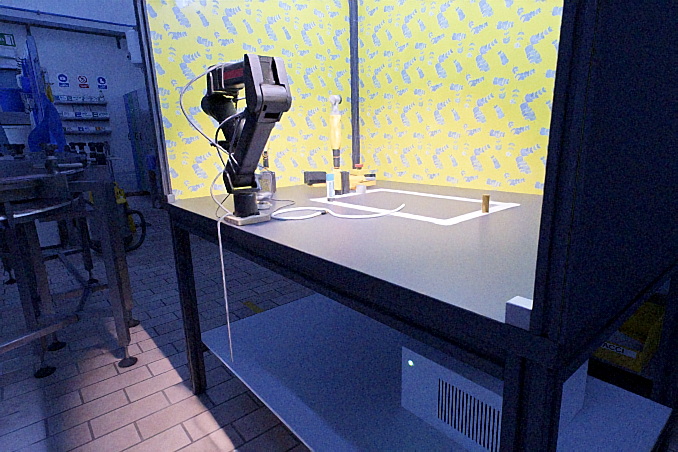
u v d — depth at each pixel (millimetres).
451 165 1592
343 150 1955
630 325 1621
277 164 1724
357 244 802
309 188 1676
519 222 952
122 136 7072
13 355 1949
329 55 1809
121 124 7032
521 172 1381
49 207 1558
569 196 381
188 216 1250
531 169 1353
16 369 1829
